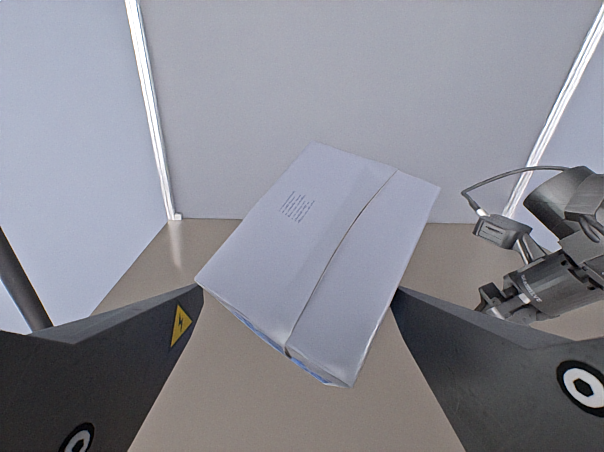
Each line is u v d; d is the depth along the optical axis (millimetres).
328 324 87
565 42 622
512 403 55
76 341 53
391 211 110
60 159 747
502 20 592
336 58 603
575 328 458
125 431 66
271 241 107
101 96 680
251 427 295
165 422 295
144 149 749
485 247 705
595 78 734
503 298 301
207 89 614
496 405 59
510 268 619
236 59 590
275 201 116
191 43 570
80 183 783
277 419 304
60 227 846
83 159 751
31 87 661
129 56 644
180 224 724
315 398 327
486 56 624
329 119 665
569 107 768
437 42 603
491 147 731
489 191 797
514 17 591
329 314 89
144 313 71
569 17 599
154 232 876
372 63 613
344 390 338
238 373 351
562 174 260
